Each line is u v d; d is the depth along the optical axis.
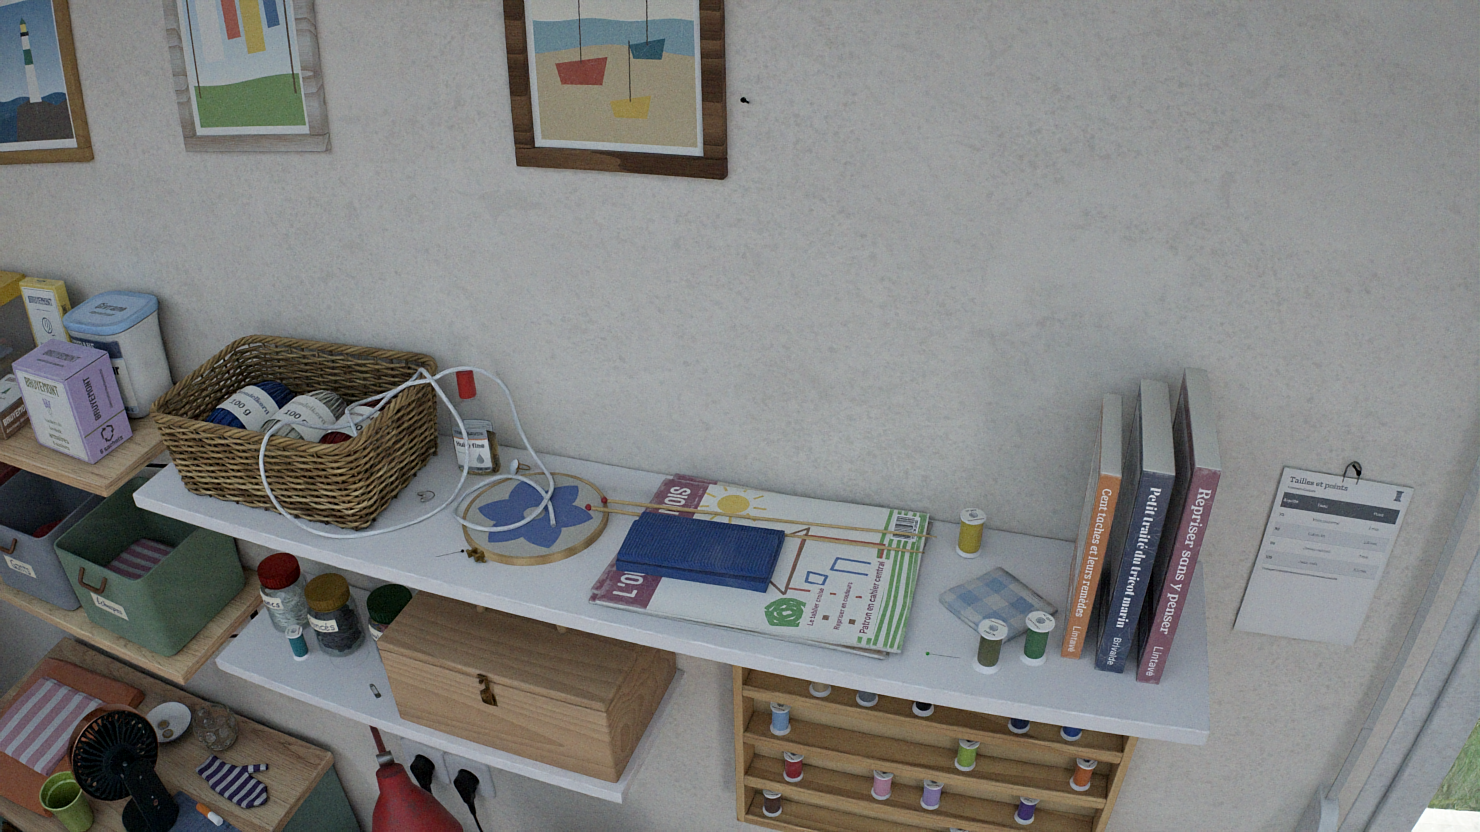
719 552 0.999
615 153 0.984
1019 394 0.995
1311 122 0.775
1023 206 0.902
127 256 1.296
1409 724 1.030
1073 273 0.917
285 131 1.098
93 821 1.514
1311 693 1.054
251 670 1.305
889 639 0.920
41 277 1.390
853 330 1.017
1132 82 0.814
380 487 1.088
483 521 1.085
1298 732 1.086
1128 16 0.787
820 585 0.987
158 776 1.497
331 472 1.026
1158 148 0.835
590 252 1.064
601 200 1.030
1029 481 1.039
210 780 1.622
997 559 1.033
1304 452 0.923
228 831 1.536
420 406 1.141
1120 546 0.861
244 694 1.767
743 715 1.264
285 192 1.149
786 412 1.088
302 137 1.085
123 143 1.196
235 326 1.287
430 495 1.141
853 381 1.045
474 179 1.062
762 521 1.075
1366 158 0.771
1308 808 1.129
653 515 1.067
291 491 1.069
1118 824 1.244
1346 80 0.746
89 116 1.193
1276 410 0.913
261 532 1.079
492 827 1.696
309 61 1.032
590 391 1.153
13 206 1.336
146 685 1.822
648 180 1.004
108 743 1.481
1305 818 1.130
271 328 1.266
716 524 1.052
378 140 1.074
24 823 1.482
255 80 1.075
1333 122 0.767
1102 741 1.137
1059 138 0.860
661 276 1.053
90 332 1.219
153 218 1.243
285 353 1.230
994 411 1.013
